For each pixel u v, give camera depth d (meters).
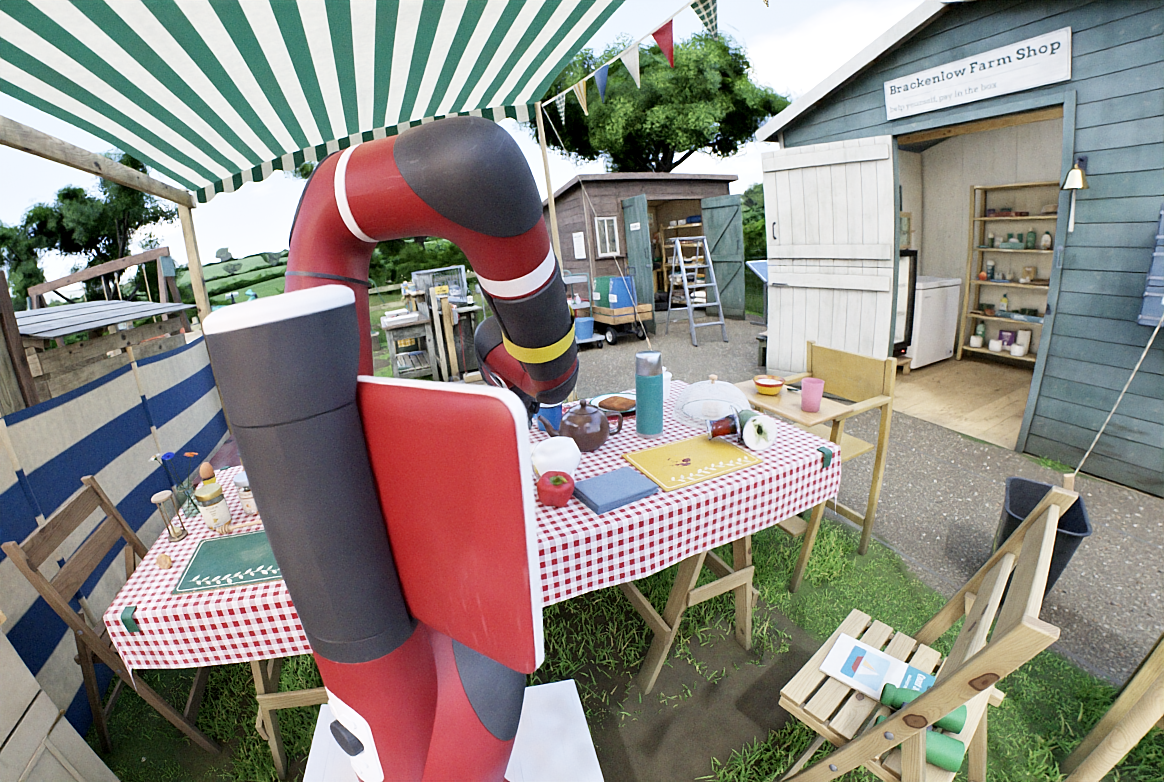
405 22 1.282
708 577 1.552
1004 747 0.615
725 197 5.908
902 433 2.219
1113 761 0.355
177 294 4.769
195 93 1.374
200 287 2.874
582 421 1.171
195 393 2.742
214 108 1.559
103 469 1.699
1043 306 2.430
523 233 0.399
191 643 0.773
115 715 1.215
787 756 0.843
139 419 2.052
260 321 0.189
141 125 1.475
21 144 1.083
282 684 1.345
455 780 0.287
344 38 1.296
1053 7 1.003
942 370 3.023
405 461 0.218
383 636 0.253
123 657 0.766
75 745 0.640
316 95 1.735
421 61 1.635
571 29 1.551
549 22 1.457
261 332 0.191
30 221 16.202
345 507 0.225
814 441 1.007
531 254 0.423
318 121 2.105
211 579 0.845
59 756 0.587
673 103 12.931
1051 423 1.473
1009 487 1.060
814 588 1.361
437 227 0.393
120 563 1.655
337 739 0.281
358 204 0.392
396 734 0.269
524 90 2.293
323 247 0.419
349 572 0.233
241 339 0.192
